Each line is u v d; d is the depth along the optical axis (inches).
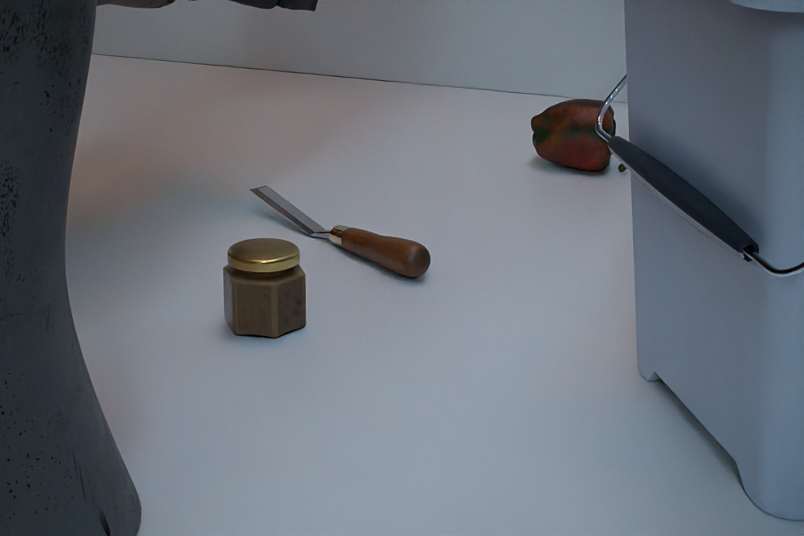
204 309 51.46
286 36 80.89
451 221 59.88
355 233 55.91
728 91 37.50
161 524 38.60
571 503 39.80
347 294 52.83
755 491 39.57
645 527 38.73
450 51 78.40
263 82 79.39
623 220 60.21
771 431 38.37
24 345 34.47
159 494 39.99
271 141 69.61
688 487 40.65
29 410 34.69
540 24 76.53
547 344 49.12
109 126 71.57
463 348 48.76
